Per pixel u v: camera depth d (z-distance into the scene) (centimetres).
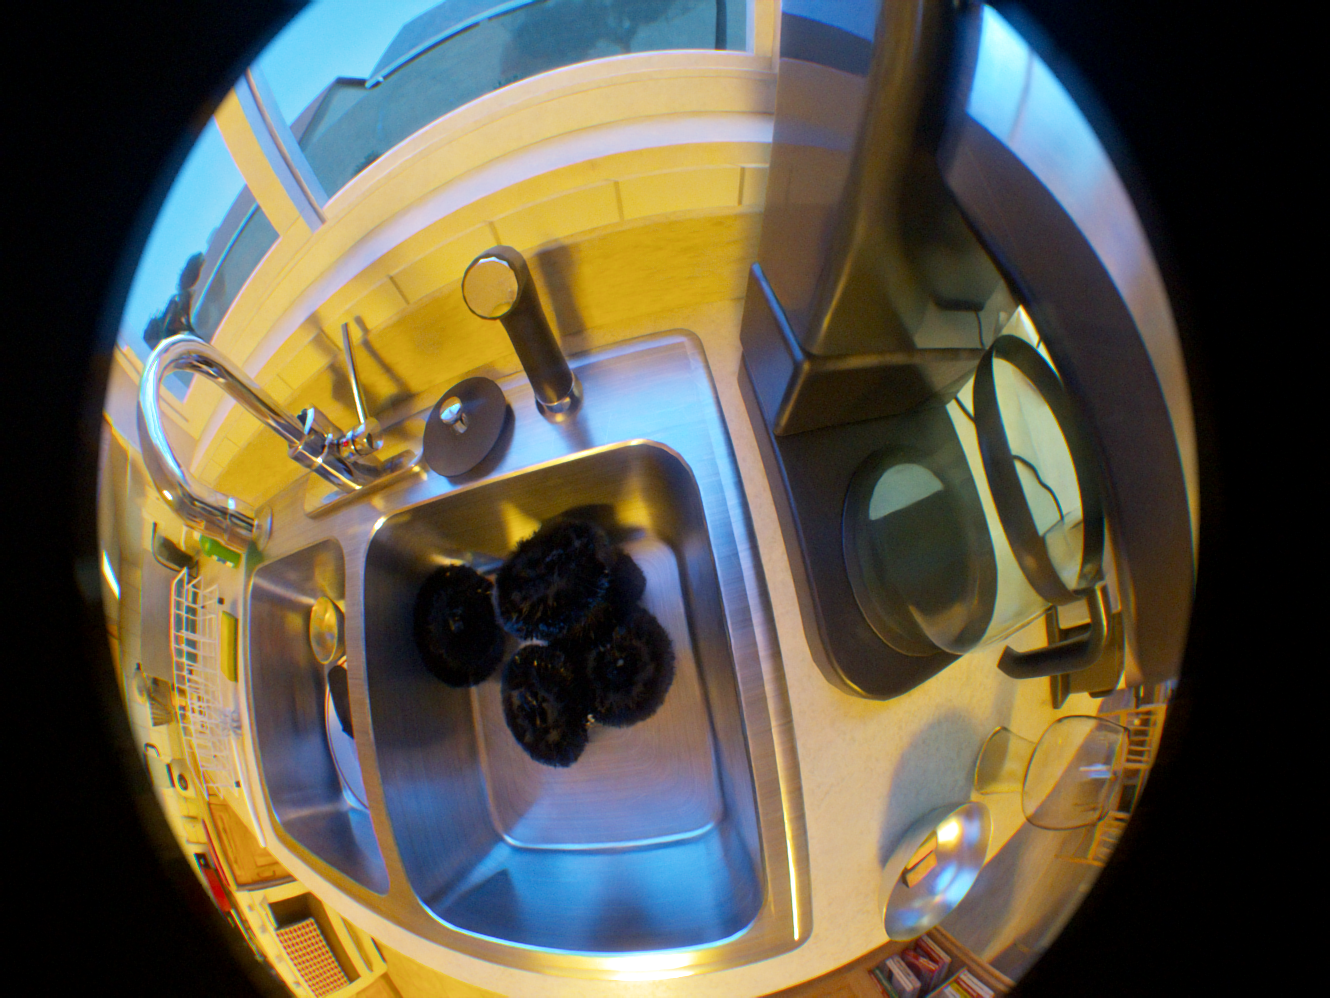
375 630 28.7
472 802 34.5
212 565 33.9
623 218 24.9
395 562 33.9
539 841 35.7
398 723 27.9
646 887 26.3
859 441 23.6
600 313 32.6
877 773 19.9
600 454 30.2
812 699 22.6
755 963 15.2
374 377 29.8
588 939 18.6
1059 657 8.4
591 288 29.7
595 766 38.9
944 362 17.5
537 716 34.1
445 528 35.4
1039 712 16.9
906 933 10.4
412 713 30.5
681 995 14.4
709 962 15.7
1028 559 7.5
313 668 41.6
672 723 39.9
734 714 24.8
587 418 30.7
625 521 43.4
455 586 37.8
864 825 18.6
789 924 16.2
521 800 37.8
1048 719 16.0
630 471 33.6
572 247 25.4
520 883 27.1
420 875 20.5
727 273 30.6
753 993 13.6
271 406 17.2
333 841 23.2
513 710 36.8
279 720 29.2
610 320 33.7
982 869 55.8
